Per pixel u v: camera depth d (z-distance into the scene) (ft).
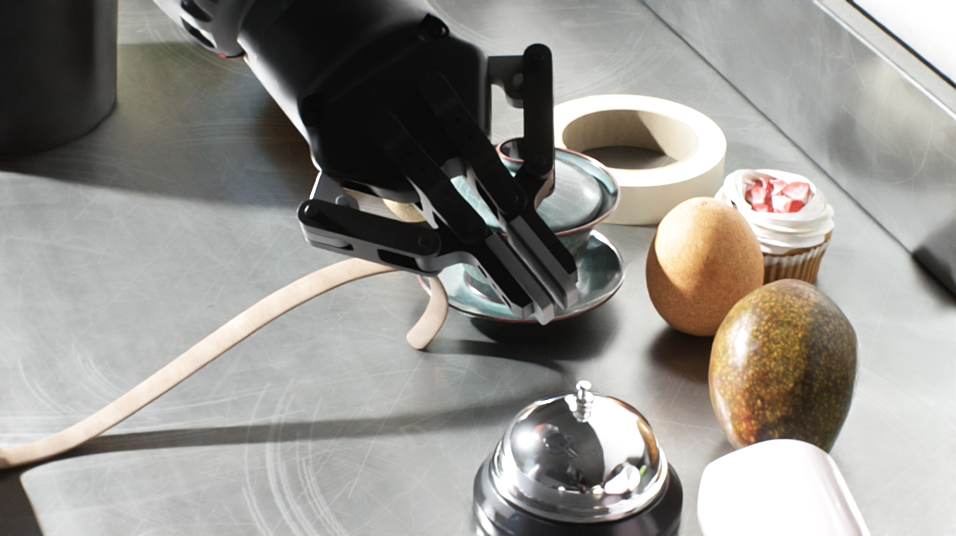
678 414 3.596
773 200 3.898
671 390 3.654
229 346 3.525
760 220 3.861
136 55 4.691
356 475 3.436
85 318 3.802
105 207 4.132
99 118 4.411
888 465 3.486
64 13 4.190
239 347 3.736
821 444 3.381
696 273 3.670
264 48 3.001
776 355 3.375
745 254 3.683
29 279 3.907
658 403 3.621
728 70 4.619
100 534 3.290
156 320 3.801
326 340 3.760
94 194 4.173
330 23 2.949
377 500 3.382
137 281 3.909
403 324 3.809
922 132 3.925
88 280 3.908
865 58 4.070
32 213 4.107
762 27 4.439
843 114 4.188
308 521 3.333
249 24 3.010
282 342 3.752
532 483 3.249
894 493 3.422
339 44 2.940
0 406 3.569
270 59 2.999
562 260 2.917
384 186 2.967
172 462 3.452
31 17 4.142
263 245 4.025
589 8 4.939
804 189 3.898
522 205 2.930
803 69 4.307
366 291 3.898
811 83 4.286
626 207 4.098
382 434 3.531
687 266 3.672
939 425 3.582
